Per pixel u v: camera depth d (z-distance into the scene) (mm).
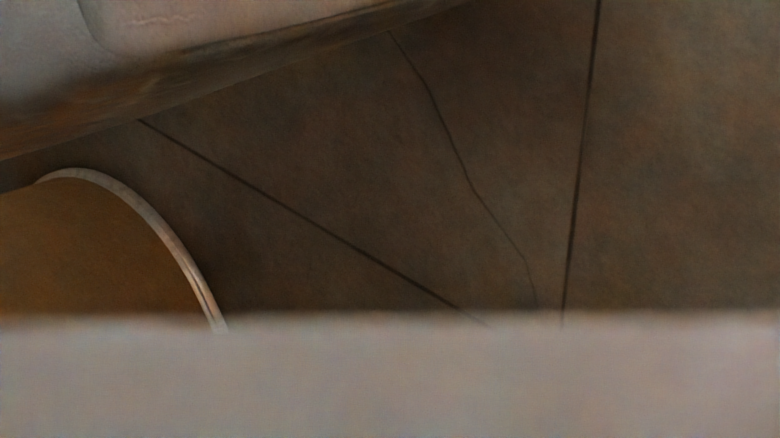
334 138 2347
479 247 2205
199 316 2621
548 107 2063
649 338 51
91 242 2619
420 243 2281
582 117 2030
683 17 1893
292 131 2406
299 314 2498
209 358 51
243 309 2590
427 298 2298
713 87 1889
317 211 2412
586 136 2033
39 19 1378
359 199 2343
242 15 1344
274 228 2488
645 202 1996
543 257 2131
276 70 2396
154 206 2683
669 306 2011
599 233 2058
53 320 2521
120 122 1822
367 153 2309
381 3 1414
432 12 1551
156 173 2657
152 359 51
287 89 2390
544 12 2030
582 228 2074
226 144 2517
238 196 2528
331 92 2328
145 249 2637
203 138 2552
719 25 1863
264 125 2445
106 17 1300
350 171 2342
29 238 2602
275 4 1358
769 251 1892
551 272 2128
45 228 2625
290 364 51
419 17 1557
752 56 1843
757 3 1822
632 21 1943
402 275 2321
